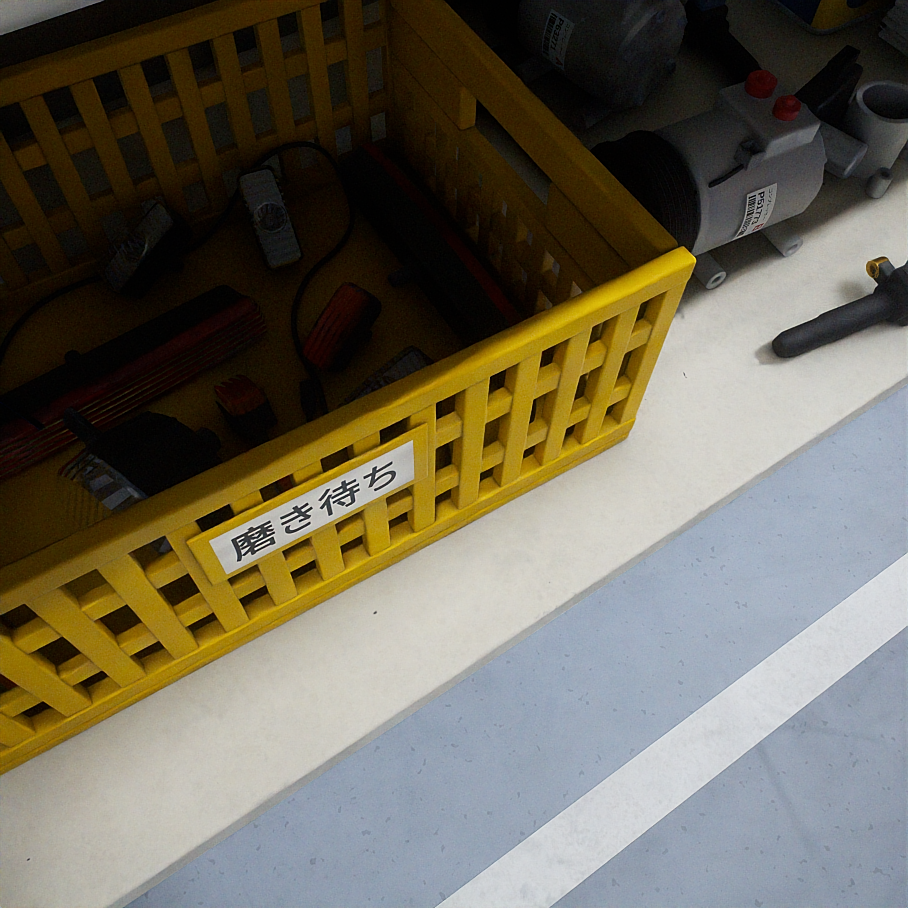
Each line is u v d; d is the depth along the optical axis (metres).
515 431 0.547
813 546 0.844
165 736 0.550
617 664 0.782
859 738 0.753
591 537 0.625
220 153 0.695
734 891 0.691
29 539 0.601
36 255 0.749
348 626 0.588
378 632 0.586
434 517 0.585
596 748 0.744
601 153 0.695
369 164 0.738
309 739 0.550
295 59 0.664
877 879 0.698
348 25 0.664
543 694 0.767
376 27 0.681
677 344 0.714
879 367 0.706
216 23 0.606
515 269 0.688
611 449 0.662
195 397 0.662
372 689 0.567
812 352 0.712
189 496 0.412
